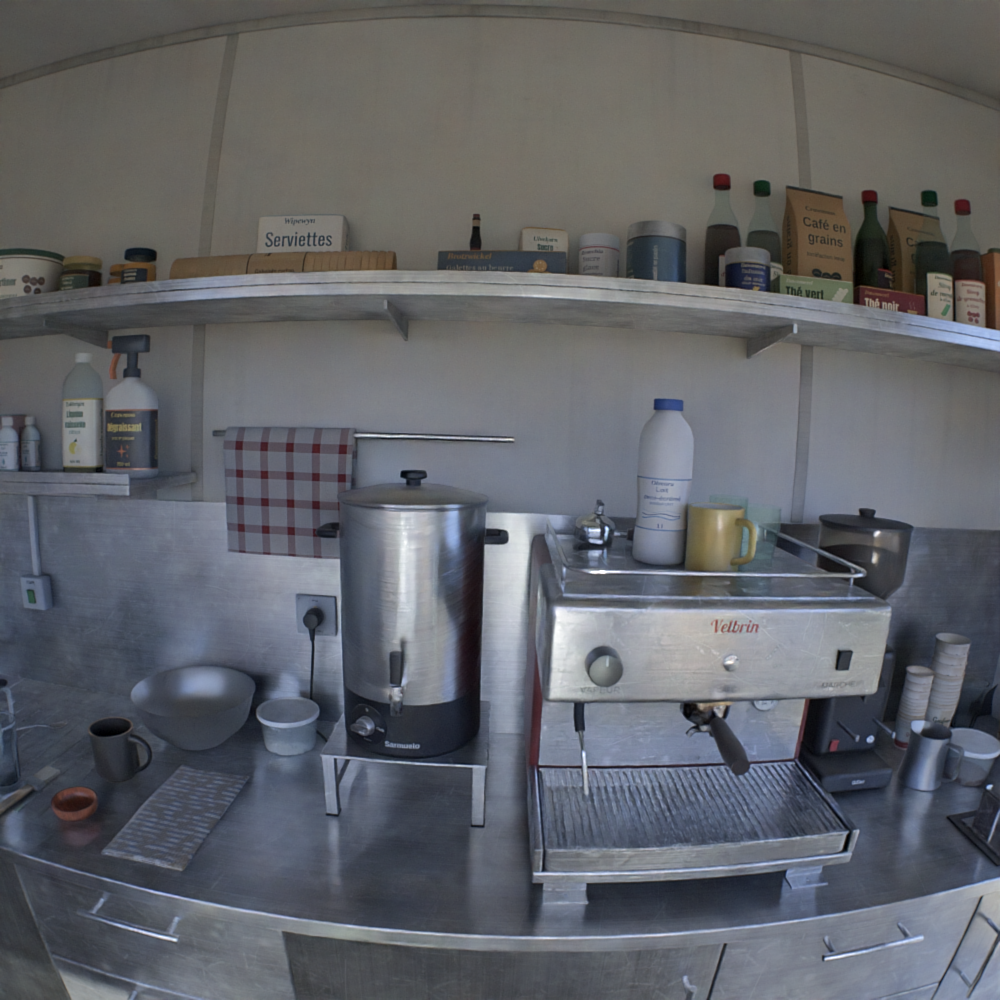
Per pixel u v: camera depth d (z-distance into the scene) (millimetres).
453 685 947
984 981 752
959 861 764
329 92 1112
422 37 1094
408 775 1096
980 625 1248
